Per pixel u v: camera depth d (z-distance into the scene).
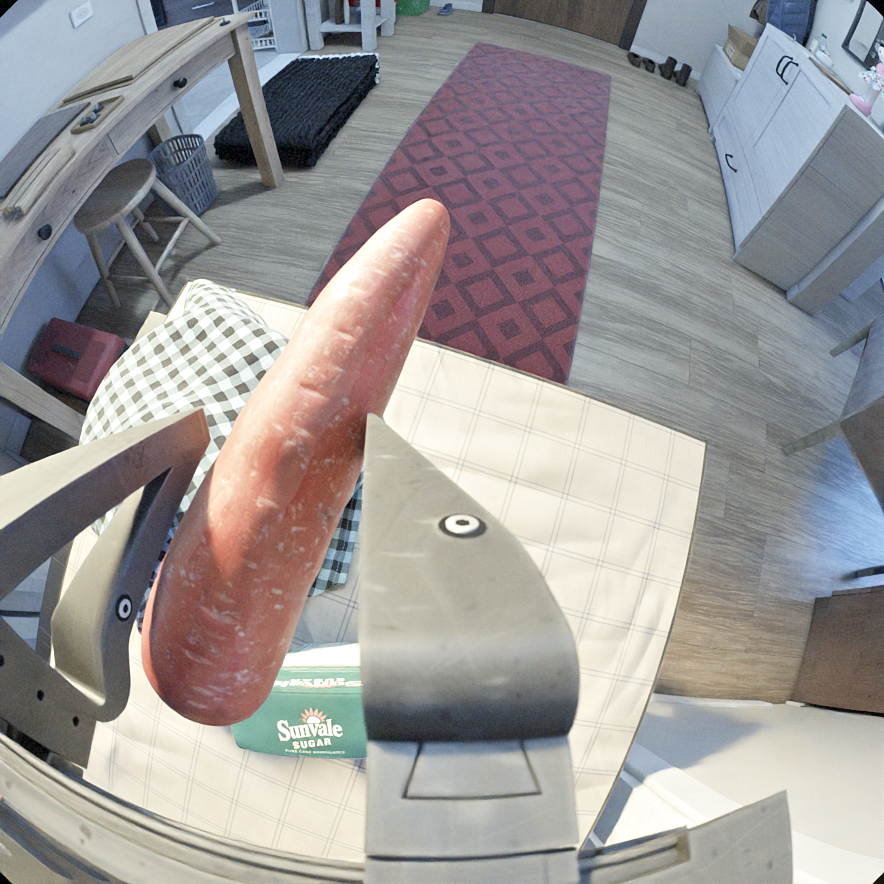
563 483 0.410
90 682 0.062
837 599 1.002
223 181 1.460
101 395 0.314
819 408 1.322
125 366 0.326
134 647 0.341
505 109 1.646
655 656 0.367
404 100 1.641
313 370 0.100
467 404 0.426
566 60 1.886
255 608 0.090
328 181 1.460
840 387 1.362
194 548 0.088
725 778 0.370
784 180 1.040
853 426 0.919
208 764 0.315
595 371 1.290
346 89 1.438
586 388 1.273
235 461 0.094
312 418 0.097
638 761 0.419
